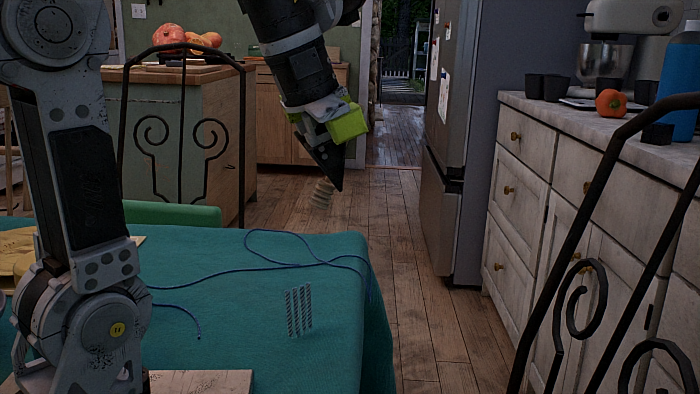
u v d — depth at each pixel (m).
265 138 4.160
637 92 1.690
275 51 0.449
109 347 0.362
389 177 4.351
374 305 0.964
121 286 0.372
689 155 0.945
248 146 3.253
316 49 0.457
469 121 2.203
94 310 0.349
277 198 3.673
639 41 1.878
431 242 2.567
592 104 1.556
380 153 5.251
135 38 4.368
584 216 0.616
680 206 0.443
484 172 2.253
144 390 0.408
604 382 1.137
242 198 1.395
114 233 0.356
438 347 1.960
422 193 3.076
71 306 0.353
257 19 0.442
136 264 0.367
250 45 4.205
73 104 0.322
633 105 1.573
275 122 4.120
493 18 2.076
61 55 0.299
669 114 1.066
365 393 1.018
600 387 1.155
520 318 1.749
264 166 4.552
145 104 2.315
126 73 1.402
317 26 0.458
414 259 2.740
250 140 3.300
